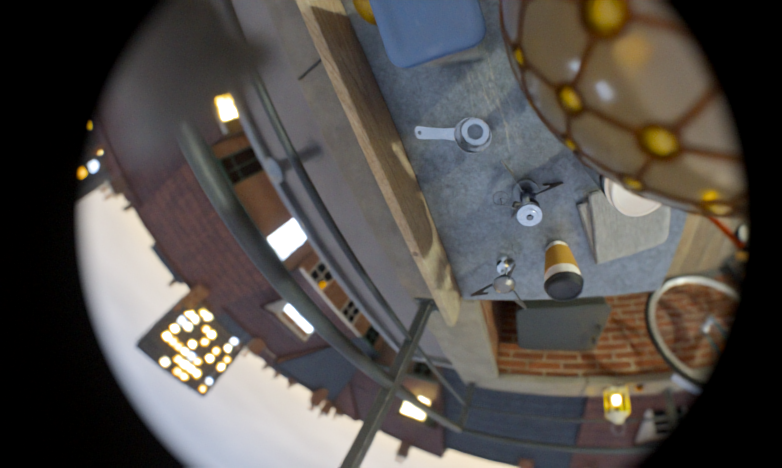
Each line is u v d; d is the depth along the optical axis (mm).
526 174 312
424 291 768
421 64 168
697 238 743
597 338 706
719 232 637
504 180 334
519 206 265
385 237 680
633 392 683
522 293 456
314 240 2280
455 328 847
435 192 400
